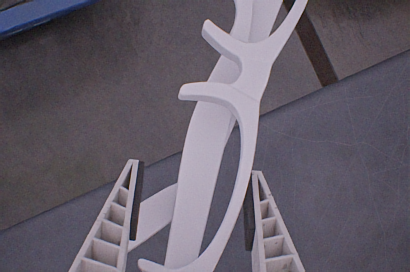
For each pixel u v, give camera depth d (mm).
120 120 1143
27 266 370
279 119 387
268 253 259
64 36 1146
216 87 279
